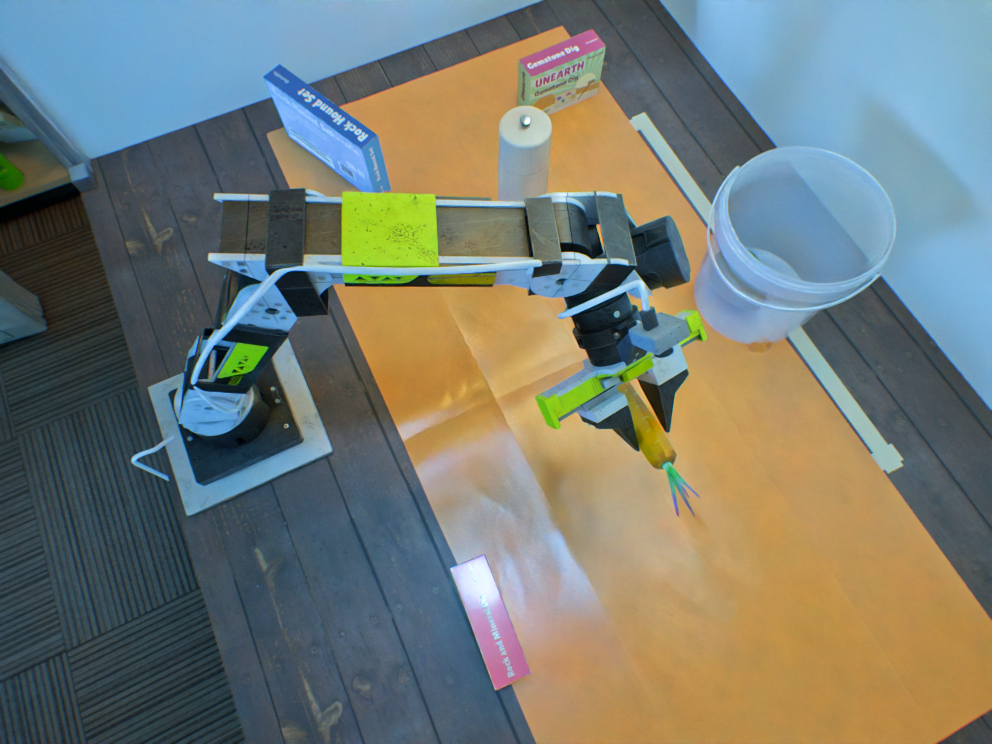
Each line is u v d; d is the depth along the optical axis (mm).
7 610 1622
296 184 1047
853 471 871
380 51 1135
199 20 955
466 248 522
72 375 1851
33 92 940
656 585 818
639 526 846
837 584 818
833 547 835
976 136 765
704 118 1095
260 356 634
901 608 809
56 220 2043
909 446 885
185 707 1540
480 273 523
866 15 830
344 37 1081
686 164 1061
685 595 814
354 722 765
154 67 984
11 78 884
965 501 858
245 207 506
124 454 1766
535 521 848
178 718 1532
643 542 838
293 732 761
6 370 1858
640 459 877
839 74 903
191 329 954
